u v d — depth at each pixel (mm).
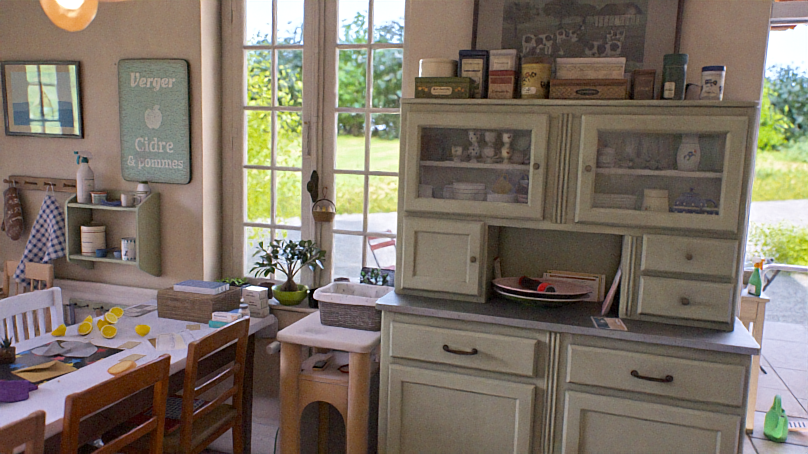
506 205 2383
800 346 5495
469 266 2452
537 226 2376
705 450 2126
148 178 3244
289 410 2616
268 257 3022
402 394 2442
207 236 3242
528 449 2307
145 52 3189
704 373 2094
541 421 2301
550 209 2354
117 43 3234
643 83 2317
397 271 2569
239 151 3258
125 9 3197
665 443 2163
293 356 2590
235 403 2741
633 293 2296
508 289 2416
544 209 2361
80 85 3318
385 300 2460
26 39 3407
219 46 3228
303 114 3124
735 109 2133
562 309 2420
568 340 2239
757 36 2360
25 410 1937
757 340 3659
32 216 3529
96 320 2882
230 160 3296
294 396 2615
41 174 3478
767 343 5542
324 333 2603
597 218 2286
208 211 3235
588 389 2237
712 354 2100
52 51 3364
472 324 2342
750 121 2123
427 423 2425
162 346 2550
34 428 1705
